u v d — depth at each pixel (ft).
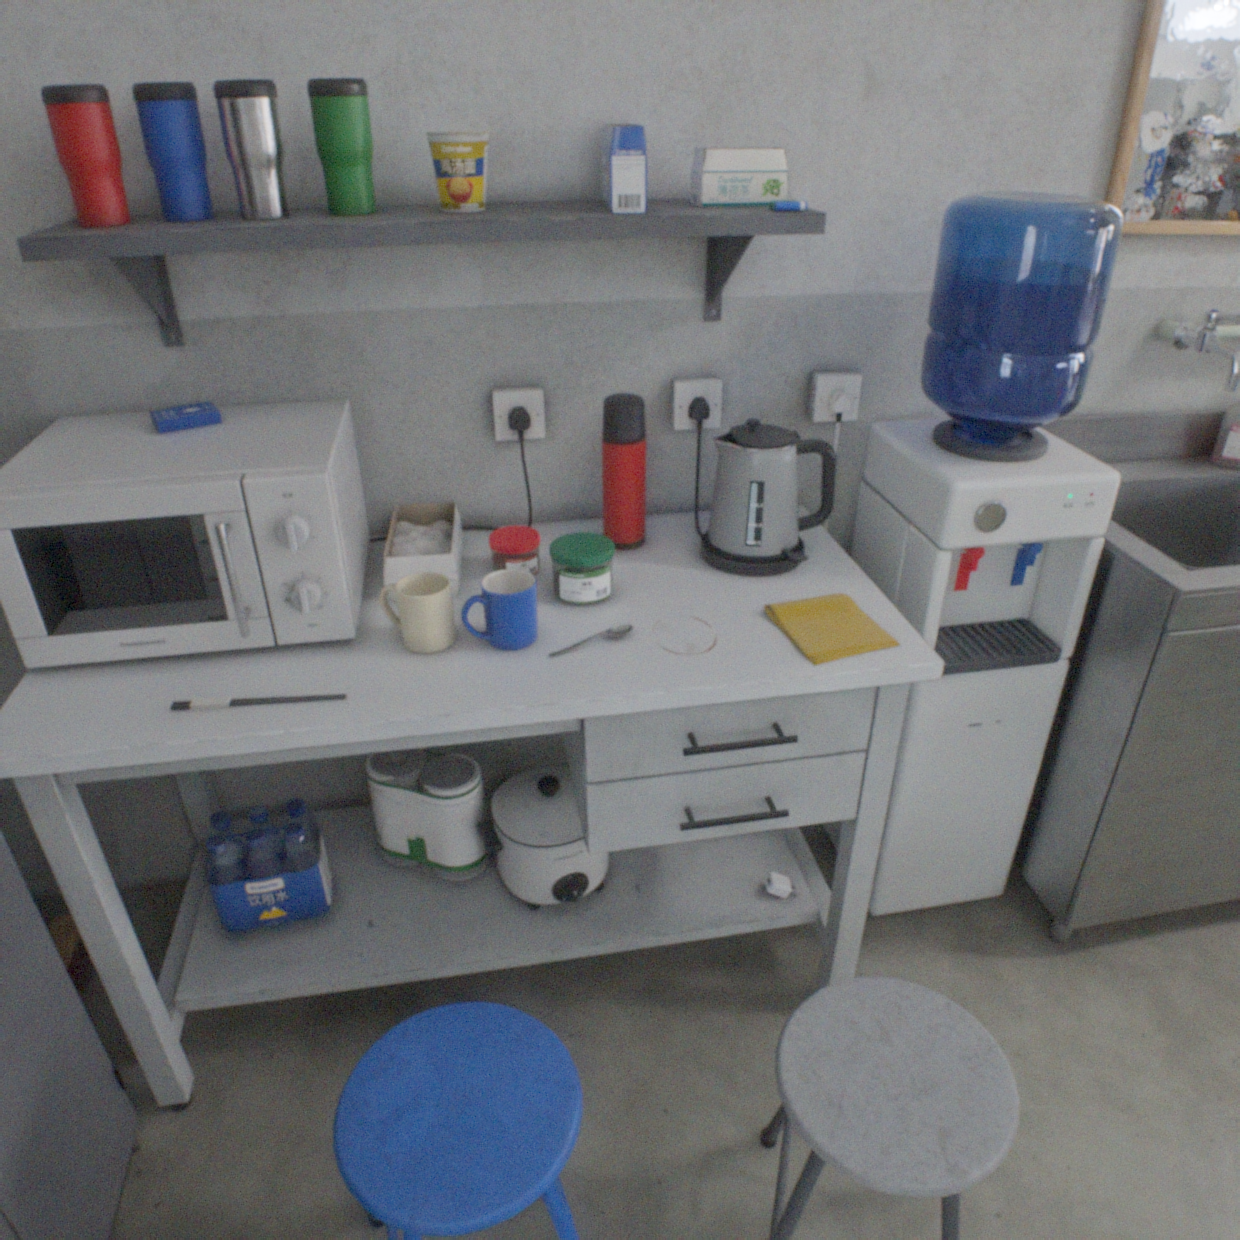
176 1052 4.912
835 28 4.634
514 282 4.976
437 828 5.565
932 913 6.347
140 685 4.115
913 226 5.214
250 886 5.177
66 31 4.051
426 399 5.202
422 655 4.342
